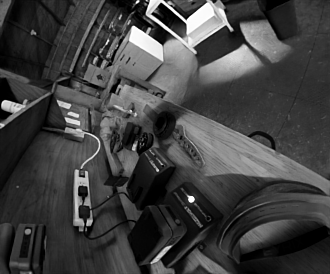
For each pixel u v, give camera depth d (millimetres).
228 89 1277
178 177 346
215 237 223
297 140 722
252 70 1098
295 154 714
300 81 755
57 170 518
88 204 417
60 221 336
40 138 642
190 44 1614
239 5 1335
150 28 3807
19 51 2084
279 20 729
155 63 2598
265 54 1011
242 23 1265
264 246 156
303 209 102
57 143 689
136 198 375
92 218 377
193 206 246
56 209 364
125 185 564
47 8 2082
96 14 3016
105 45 3835
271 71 950
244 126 1067
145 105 590
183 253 220
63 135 798
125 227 450
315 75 671
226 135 271
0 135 254
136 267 313
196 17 1486
